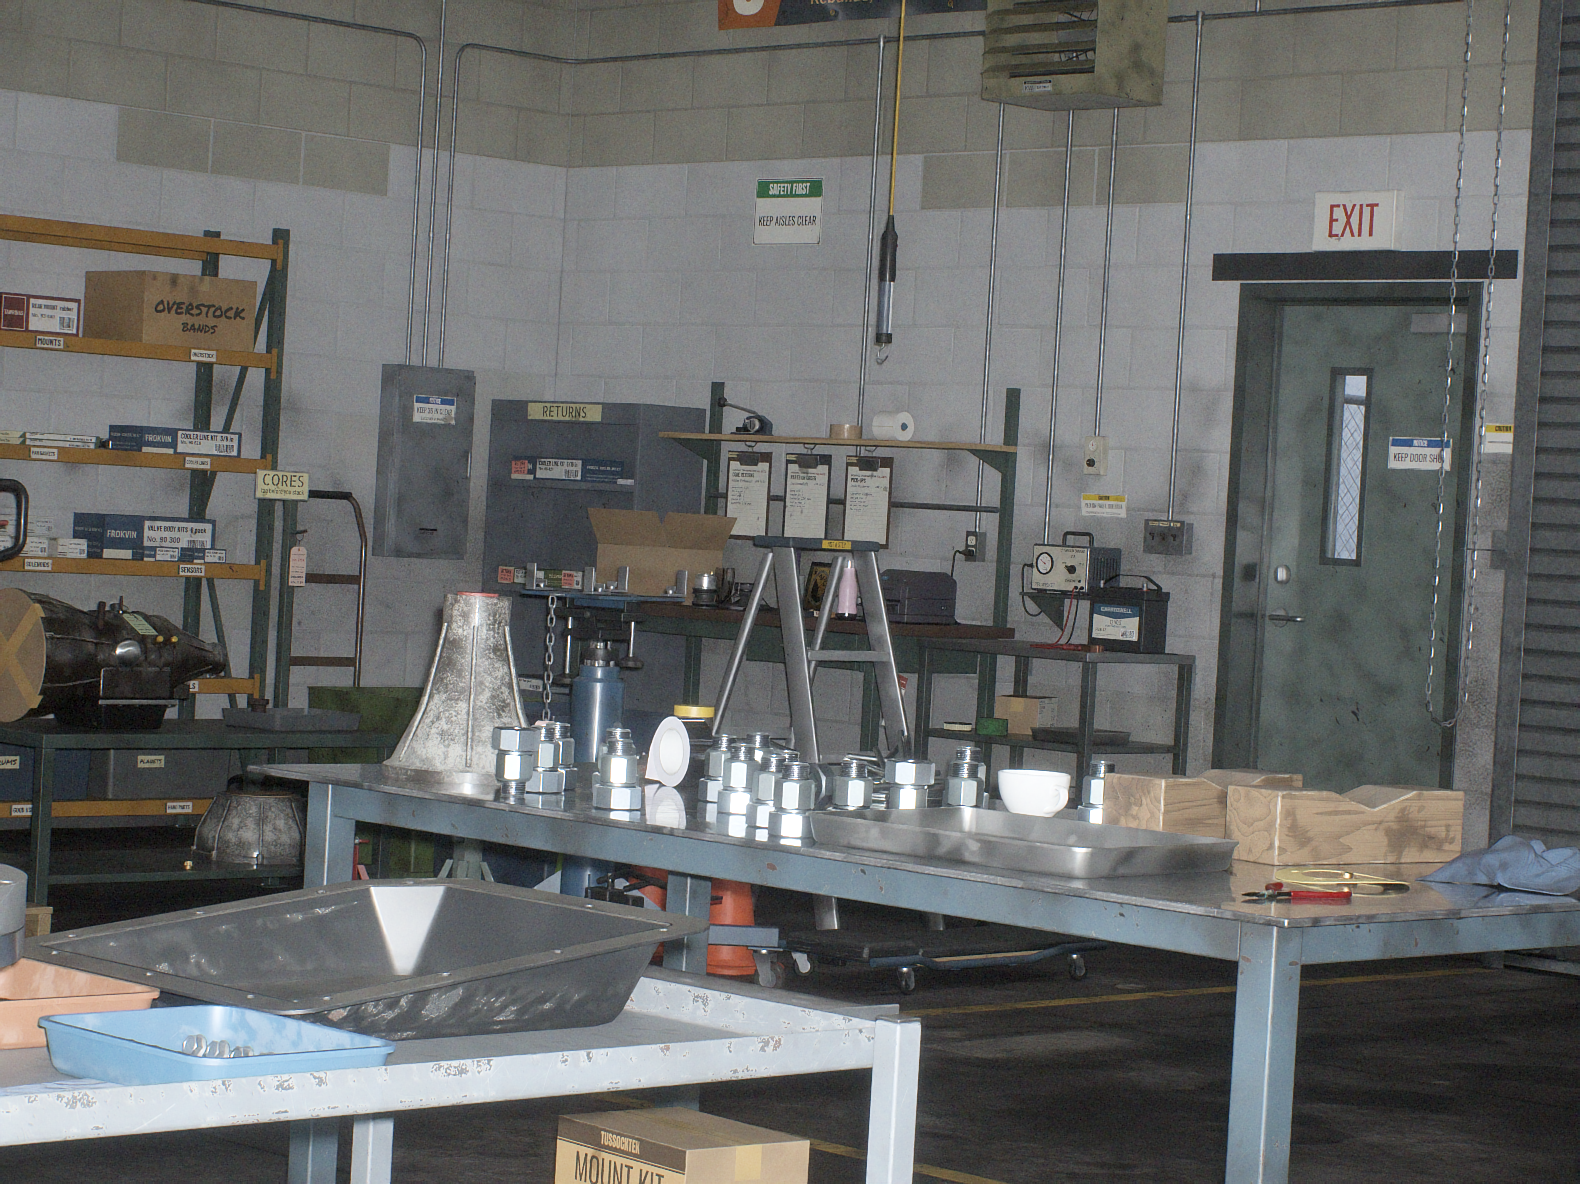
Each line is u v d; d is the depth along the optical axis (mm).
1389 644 11843
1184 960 10962
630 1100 7800
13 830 12875
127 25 13065
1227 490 12130
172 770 12879
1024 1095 8181
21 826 12950
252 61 13446
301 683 13762
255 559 13053
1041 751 12681
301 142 13620
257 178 13491
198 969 2821
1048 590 12411
